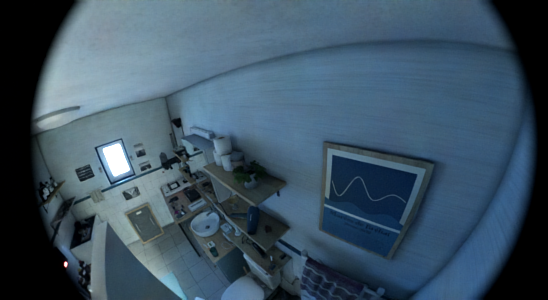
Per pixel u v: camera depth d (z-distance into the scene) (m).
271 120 0.755
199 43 0.305
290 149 0.733
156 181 2.381
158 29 0.183
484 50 0.183
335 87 0.502
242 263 1.671
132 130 1.967
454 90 0.272
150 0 0.108
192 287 1.512
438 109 0.316
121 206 1.890
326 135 0.586
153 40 0.215
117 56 0.215
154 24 0.163
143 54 0.264
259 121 0.817
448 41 0.237
